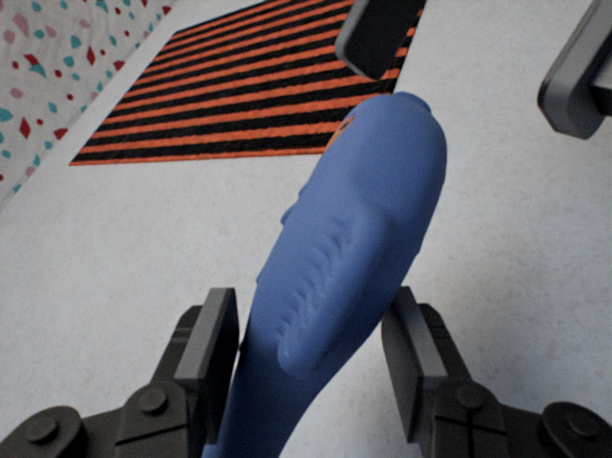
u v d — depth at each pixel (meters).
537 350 0.192
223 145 0.435
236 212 0.363
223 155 0.423
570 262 0.208
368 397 0.216
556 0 0.330
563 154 0.246
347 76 0.401
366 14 0.127
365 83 0.380
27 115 0.678
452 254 0.242
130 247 0.410
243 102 0.471
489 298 0.217
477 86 0.315
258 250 0.321
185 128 0.503
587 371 0.179
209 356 0.086
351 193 0.094
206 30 0.690
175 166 0.465
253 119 0.438
